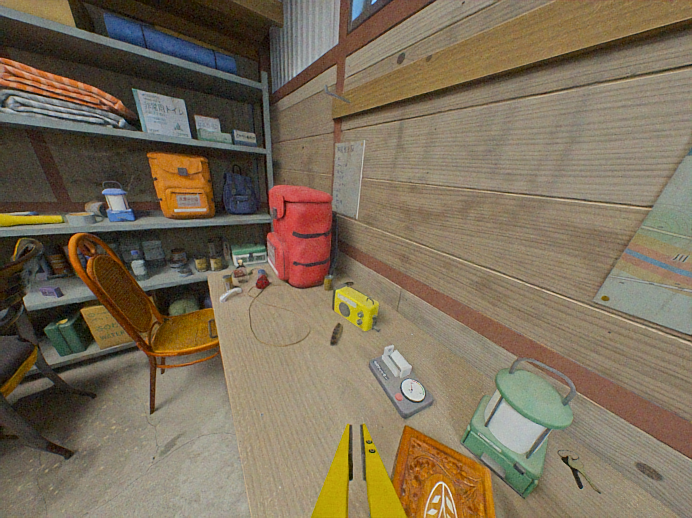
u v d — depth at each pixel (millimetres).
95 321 1291
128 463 944
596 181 363
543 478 374
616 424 391
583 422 428
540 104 403
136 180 1481
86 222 1133
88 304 1287
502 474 350
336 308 760
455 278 599
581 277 395
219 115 1602
